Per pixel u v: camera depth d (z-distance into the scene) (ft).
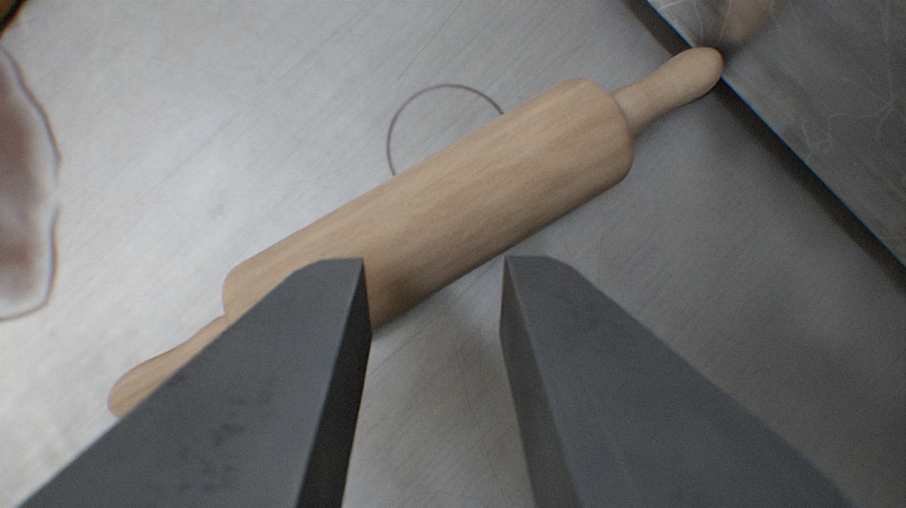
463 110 0.544
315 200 0.526
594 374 0.222
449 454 0.532
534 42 0.553
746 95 0.511
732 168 0.571
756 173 0.573
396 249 0.397
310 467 0.180
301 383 0.214
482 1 0.549
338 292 0.283
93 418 0.501
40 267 0.500
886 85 0.390
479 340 0.539
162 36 0.516
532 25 0.553
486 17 0.549
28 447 0.494
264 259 0.410
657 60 0.566
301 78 0.528
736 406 0.207
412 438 0.529
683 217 0.564
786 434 0.568
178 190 0.514
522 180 0.409
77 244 0.504
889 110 0.405
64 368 0.499
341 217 0.415
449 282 0.446
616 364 0.229
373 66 0.536
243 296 0.390
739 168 0.571
